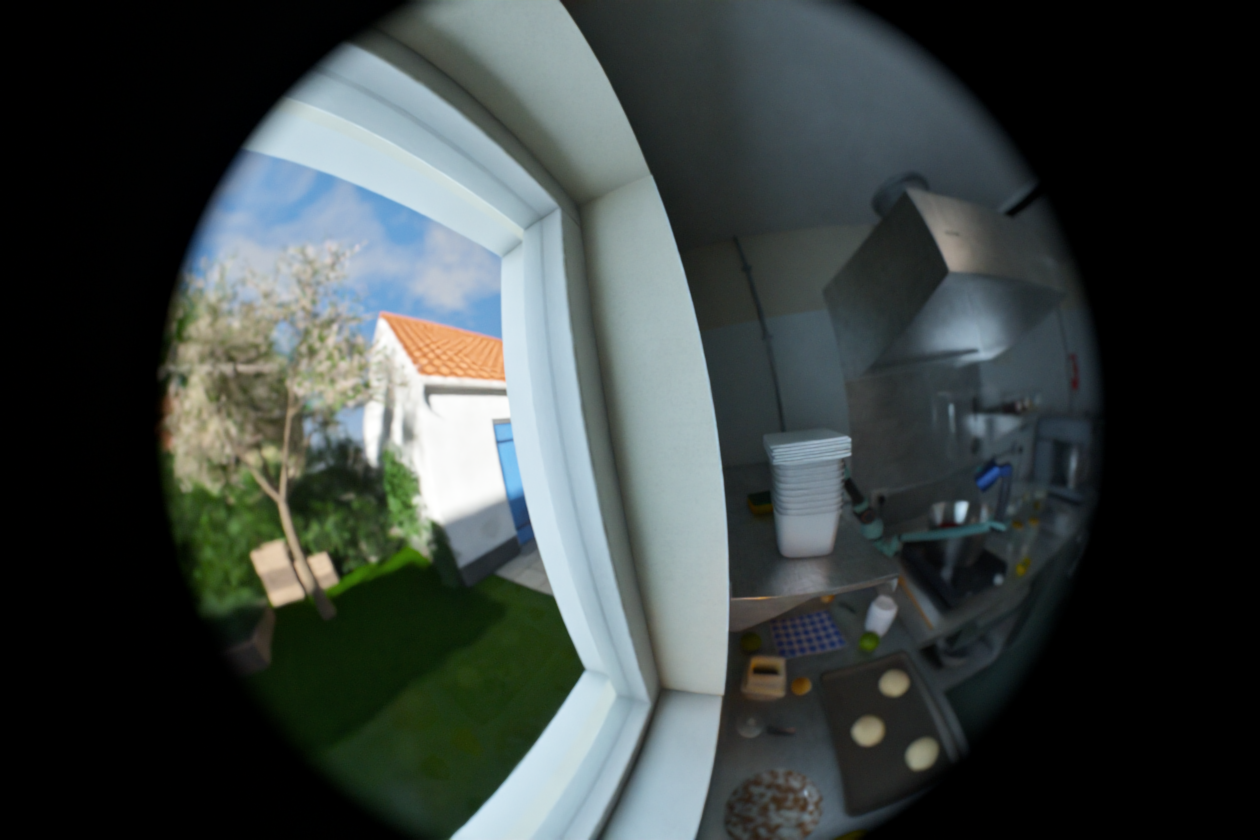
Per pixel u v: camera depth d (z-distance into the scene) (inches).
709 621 9.25
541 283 8.89
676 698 9.52
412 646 36.40
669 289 8.98
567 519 9.18
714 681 9.22
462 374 97.78
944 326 17.49
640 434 9.97
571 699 10.24
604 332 10.26
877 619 11.94
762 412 34.56
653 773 4.12
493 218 9.34
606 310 10.14
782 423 32.63
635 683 8.88
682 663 9.97
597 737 6.36
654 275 9.16
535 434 12.28
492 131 3.82
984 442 14.59
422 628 45.93
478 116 3.03
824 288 27.29
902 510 24.28
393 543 92.64
